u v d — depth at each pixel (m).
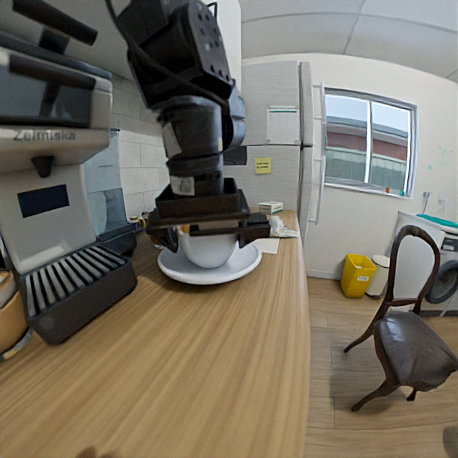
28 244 0.095
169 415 0.055
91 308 0.105
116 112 0.345
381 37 0.389
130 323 0.120
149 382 0.073
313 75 0.943
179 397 0.067
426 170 0.828
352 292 1.232
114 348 0.091
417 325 0.403
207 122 0.105
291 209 0.702
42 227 0.112
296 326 0.126
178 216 0.146
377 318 0.562
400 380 0.258
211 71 0.082
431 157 0.757
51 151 0.072
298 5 0.374
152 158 0.556
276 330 0.124
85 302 0.099
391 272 0.514
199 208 0.144
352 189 1.228
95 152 0.120
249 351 0.105
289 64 0.448
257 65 0.491
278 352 0.102
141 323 0.123
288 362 0.093
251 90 0.555
